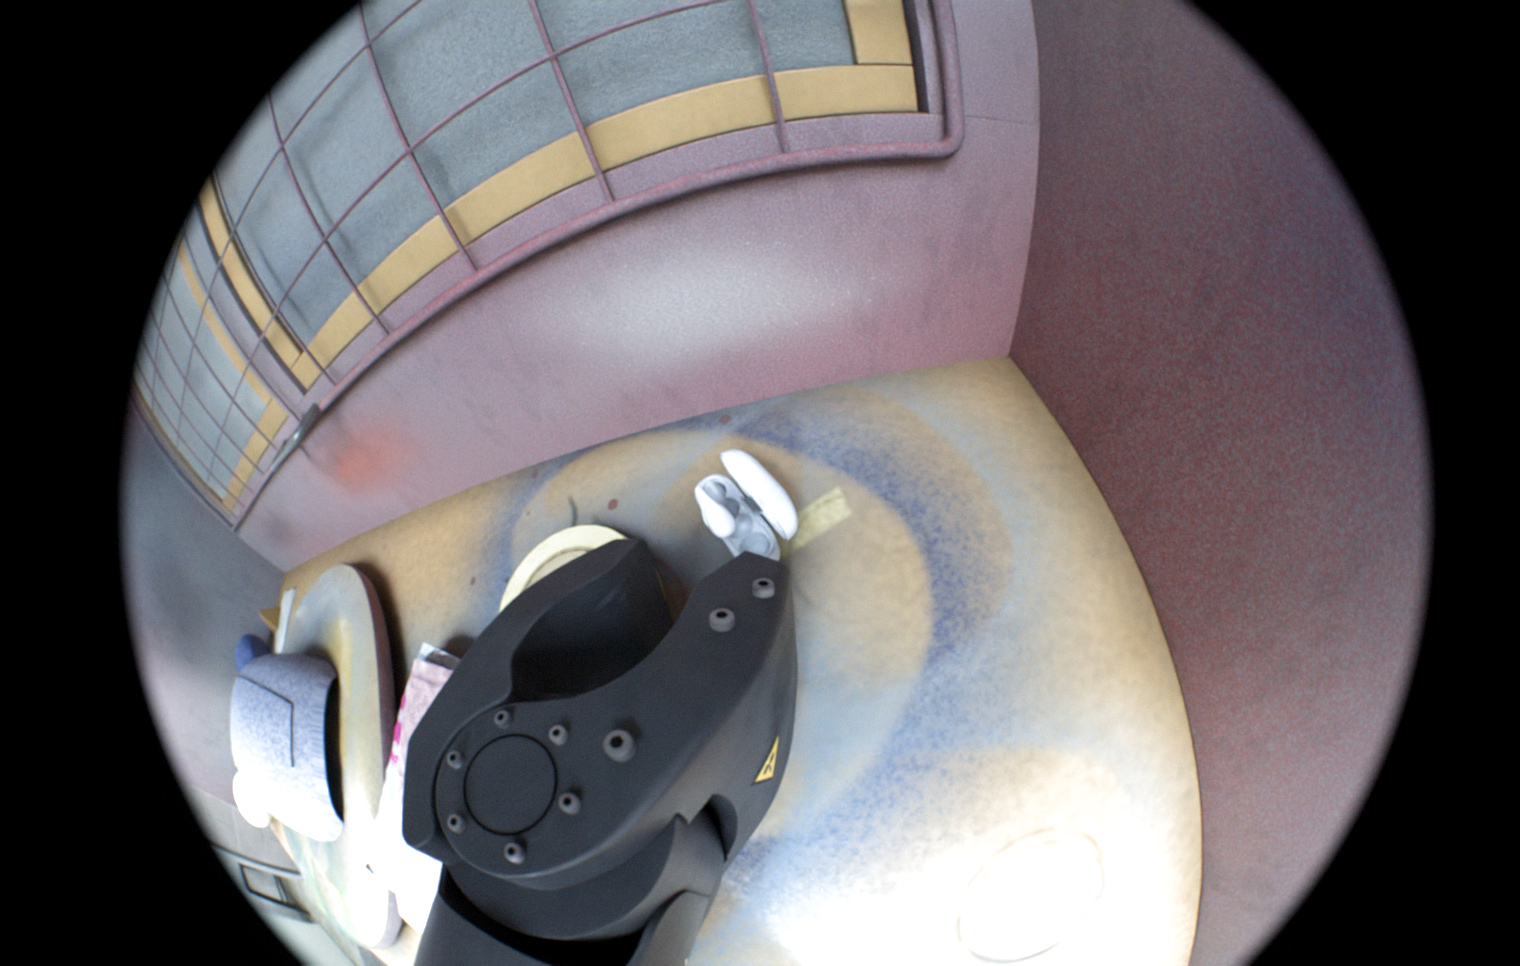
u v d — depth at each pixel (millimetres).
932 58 102
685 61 107
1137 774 118
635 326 229
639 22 74
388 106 54
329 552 351
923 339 264
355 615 230
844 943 110
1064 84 86
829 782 158
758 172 153
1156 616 157
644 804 57
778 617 104
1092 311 166
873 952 104
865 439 259
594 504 274
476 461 296
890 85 122
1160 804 102
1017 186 163
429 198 125
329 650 215
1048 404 243
